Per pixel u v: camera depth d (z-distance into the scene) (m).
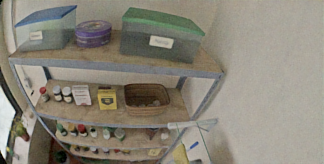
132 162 1.636
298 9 0.237
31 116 0.788
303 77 0.258
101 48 0.520
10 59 0.269
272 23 0.385
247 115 0.514
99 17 0.655
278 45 0.369
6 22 0.297
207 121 0.697
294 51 0.295
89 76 0.907
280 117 0.340
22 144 0.517
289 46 0.317
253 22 0.491
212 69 0.621
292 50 0.304
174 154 0.589
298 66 0.281
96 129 1.063
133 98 0.926
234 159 0.523
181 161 0.513
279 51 0.367
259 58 0.472
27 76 0.707
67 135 0.886
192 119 0.856
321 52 0.171
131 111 0.770
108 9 0.640
